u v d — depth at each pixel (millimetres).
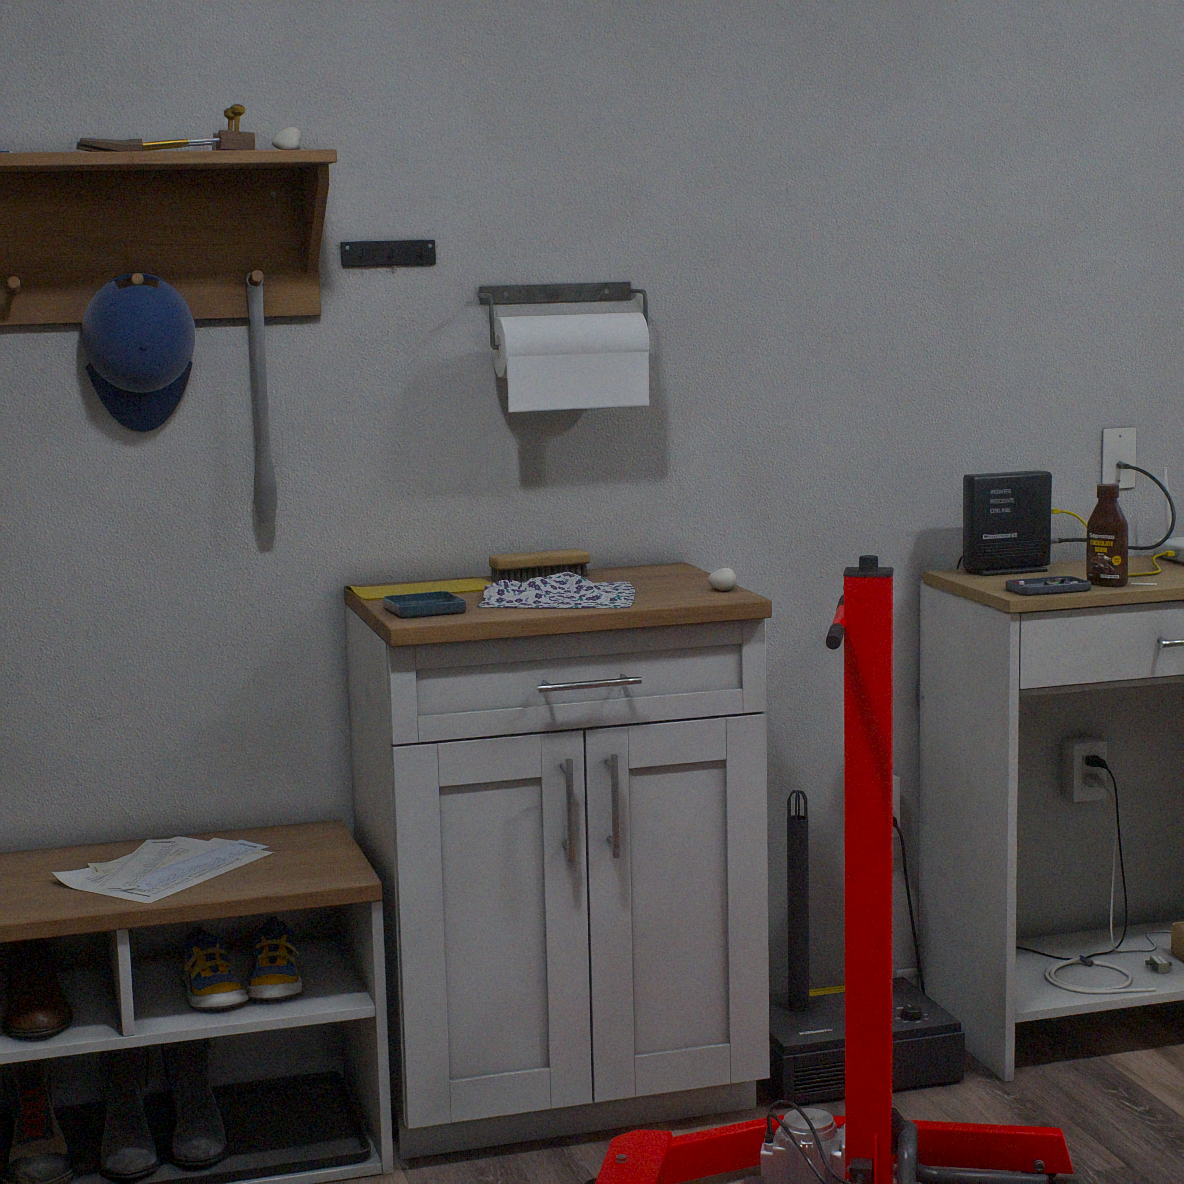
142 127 3331
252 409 3450
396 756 3195
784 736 3813
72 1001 3326
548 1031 3341
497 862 3276
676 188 3593
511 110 3492
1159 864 4081
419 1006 3269
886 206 3706
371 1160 3330
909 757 3892
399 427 3523
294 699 3546
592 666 3269
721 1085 3518
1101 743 3945
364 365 3490
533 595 3325
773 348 3689
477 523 3588
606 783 3298
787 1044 3528
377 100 3427
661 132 3570
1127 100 3805
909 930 3949
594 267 3574
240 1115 3505
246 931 3577
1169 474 3951
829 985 3920
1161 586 3574
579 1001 3344
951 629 3709
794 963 3664
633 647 3275
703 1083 3430
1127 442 3909
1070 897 4037
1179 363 3920
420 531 3562
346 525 3524
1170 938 3985
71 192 3299
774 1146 3088
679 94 3568
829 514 3769
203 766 3521
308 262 3398
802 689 3809
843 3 3625
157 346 3261
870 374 3748
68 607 3417
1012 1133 3227
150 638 3462
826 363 3721
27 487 3368
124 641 3451
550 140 3518
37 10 3259
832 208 3678
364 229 3455
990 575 3723
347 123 3420
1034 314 3820
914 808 3911
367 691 3373
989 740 3595
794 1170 3074
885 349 3749
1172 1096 3553
